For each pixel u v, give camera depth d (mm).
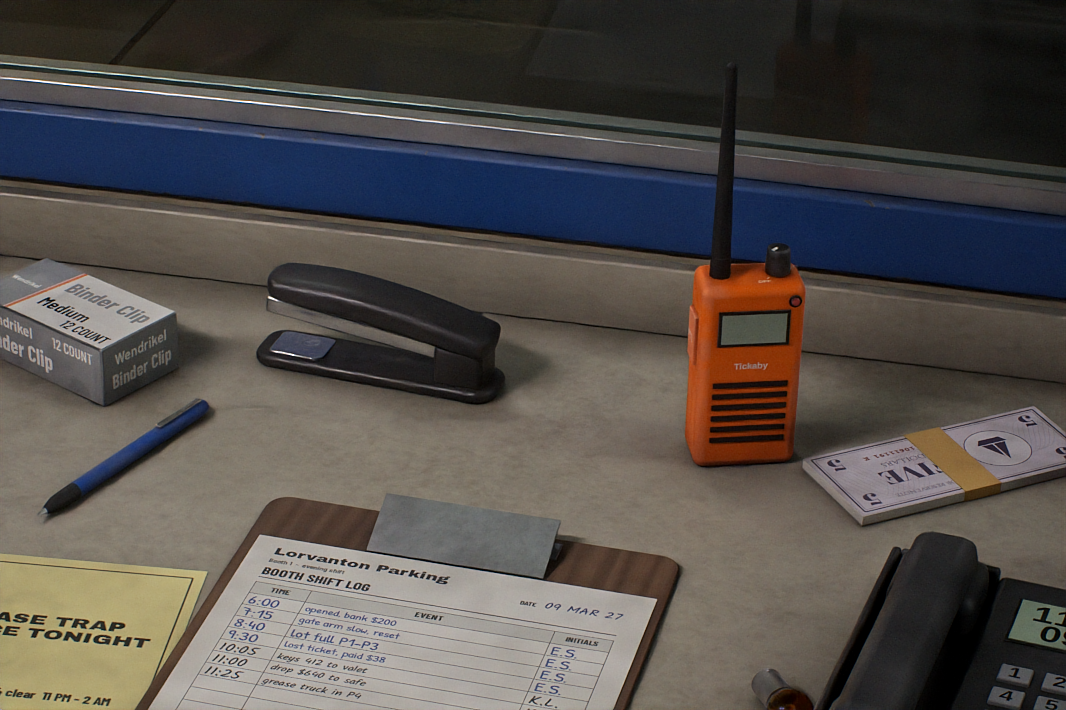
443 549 1467
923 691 1326
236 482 1536
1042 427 1595
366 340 1683
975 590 1360
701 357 1525
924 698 1321
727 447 1554
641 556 1474
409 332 1608
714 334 1516
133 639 1400
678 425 1602
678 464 1564
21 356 1637
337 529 1489
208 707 1344
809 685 1380
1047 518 1521
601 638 1405
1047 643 1339
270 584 1440
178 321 1699
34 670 1373
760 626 1425
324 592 1435
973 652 1335
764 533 1503
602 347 1682
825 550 1489
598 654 1393
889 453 1566
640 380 1647
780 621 1429
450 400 1621
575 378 1648
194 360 1656
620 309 1694
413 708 1349
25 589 1437
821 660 1399
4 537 1481
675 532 1502
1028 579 1467
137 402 1611
